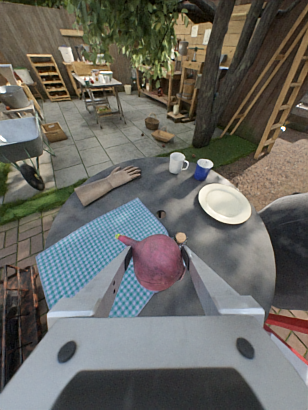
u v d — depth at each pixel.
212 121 2.234
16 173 1.888
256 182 1.969
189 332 0.054
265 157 2.439
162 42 1.560
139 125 3.152
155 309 0.342
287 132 3.231
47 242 0.443
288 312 1.000
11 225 1.370
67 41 3.691
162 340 0.051
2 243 1.247
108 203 0.559
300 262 0.538
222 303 0.074
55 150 2.312
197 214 0.540
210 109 1.879
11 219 1.383
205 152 2.468
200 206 0.568
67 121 3.143
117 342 0.051
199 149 2.540
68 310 0.069
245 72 1.777
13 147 1.398
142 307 0.343
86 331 0.055
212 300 0.078
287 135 3.115
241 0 2.094
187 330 0.055
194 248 0.449
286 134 3.151
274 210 0.694
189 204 0.573
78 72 2.828
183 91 3.095
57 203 1.548
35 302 0.901
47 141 2.502
